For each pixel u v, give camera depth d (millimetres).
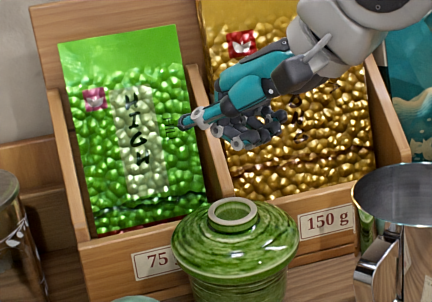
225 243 451
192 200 557
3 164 600
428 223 492
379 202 484
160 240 510
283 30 551
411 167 478
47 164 610
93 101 529
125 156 540
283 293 481
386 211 489
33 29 533
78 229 500
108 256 504
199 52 575
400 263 415
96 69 526
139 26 554
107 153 536
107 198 540
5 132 602
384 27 348
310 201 533
